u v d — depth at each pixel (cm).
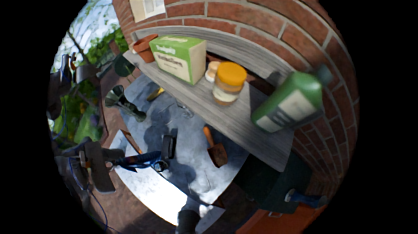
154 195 39.2
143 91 67.8
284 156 16.6
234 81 15.5
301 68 11.5
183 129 53.9
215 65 23.1
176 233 13.0
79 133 100.7
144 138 50.1
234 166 43.7
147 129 53.0
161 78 28.7
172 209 34.8
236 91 17.9
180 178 40.4
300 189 16.7
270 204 18.6
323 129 11.2
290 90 8.9
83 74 7.3
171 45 17.2
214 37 20.7
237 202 82.3
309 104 6.9
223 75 15.9
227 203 83.9
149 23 29.7
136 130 52.2
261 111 17.1
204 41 17.8
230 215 69.7
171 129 53.7
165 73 29.9
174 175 41.1
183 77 26.2
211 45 23.7
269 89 24.2
